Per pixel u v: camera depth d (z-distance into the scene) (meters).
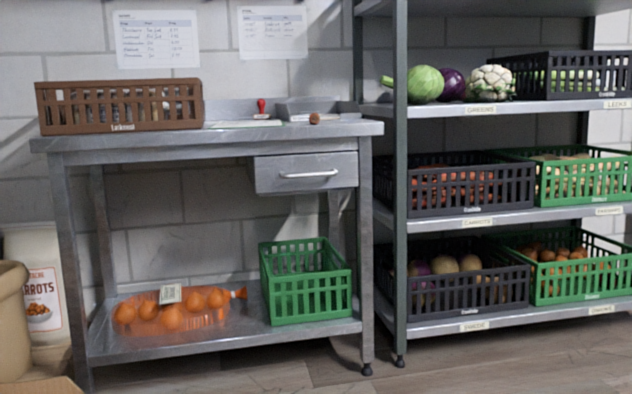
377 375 1.685
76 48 1.798
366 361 1.668
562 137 2.264
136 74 1.853
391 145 2.105
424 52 2.062
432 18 2.045
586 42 2.170
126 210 1.933
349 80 2.021
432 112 1.581
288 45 1.945
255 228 2.051
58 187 1.376
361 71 1.983
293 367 1.749
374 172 2.001
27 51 1.767
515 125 2.206
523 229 2.308
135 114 1.403
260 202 2.035
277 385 1.645
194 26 1.863
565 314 1.822
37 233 1.742
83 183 1.884
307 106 1.969
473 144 2.181
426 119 2.117
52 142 1.325
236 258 2.057
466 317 1.781
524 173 1.738
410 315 1.745
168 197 1.957
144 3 1.817
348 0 1.963
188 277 2.031
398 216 1.620
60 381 1.189
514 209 1.754
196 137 1.399
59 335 1.755
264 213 2.047
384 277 1.969
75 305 1.442
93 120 1.384
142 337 1.585
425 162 2.151
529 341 1.877
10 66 1.765
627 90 1.760
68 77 1.808
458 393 1.573
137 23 1.821
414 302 1.812
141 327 1.583
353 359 1.789
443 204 1.824
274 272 2.101
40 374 1.584
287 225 2.076
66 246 1.408
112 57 1.826
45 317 1.731
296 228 2.086
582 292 1.948
